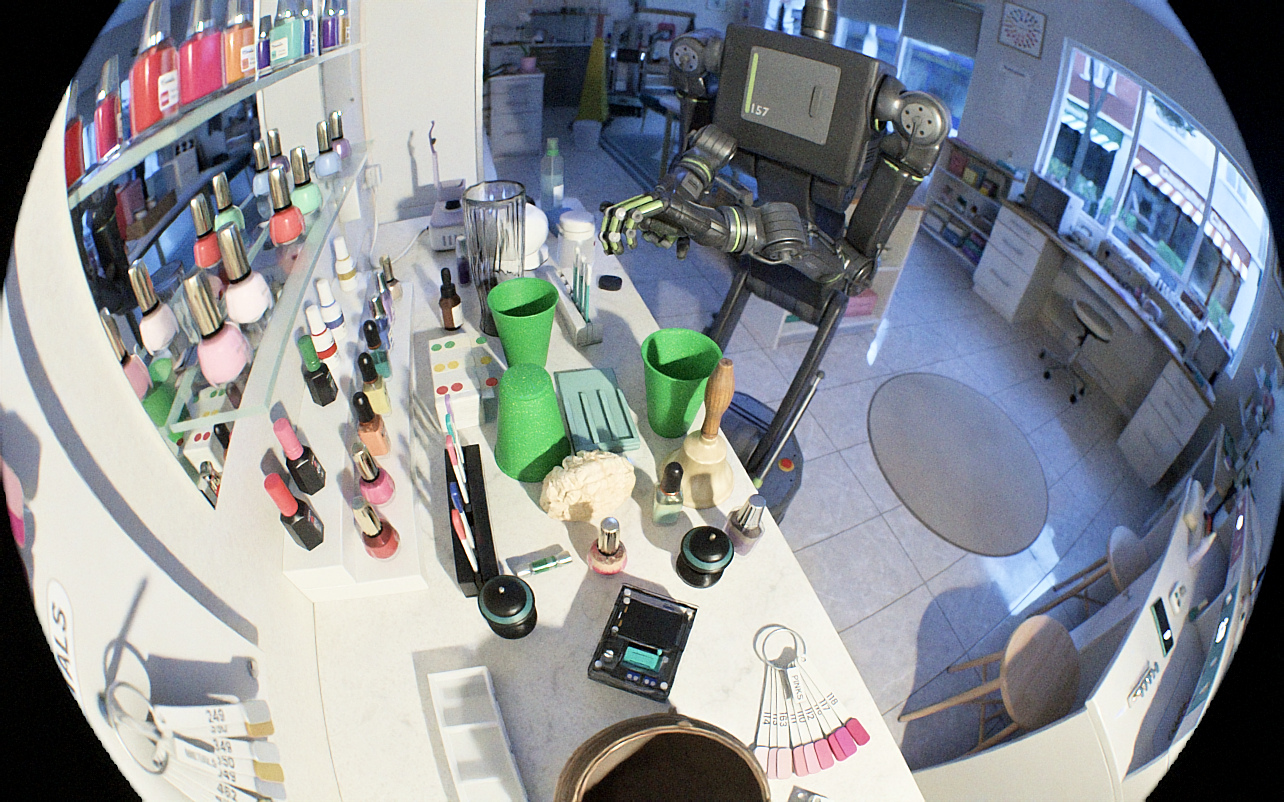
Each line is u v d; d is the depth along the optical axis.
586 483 0.431
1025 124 2.488
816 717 0.338
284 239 0.327
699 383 0.490
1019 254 2.496
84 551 0.075
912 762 0.903
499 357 0.637
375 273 0.569
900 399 2.008
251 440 0.317
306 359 0.418
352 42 0.651
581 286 0.643
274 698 0.220
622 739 0.244
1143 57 1.090
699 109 0.872
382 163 0.926
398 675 0.330
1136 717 0.309
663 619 0.380
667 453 0.549
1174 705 0.261
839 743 0.306
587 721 0.330
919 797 0.263
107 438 0.123
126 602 0.096
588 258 0.800
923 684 1.088
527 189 3.296
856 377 2.093
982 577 1.358
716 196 2.867
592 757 0.237
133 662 0.082
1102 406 2.207
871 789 0.279
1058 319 2.706
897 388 2.062
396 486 0.440
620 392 0.592
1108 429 2.038
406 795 0.250
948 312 2.684
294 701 0.247
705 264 2.673
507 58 4.822
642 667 0.348
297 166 0.343
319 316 0.456
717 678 0.367
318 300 0.559
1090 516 1.547
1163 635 0.408
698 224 0.558
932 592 1.326
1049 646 0.727
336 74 0.573
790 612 0.417
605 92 4.491
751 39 0.669
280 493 0.295
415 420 0.543
